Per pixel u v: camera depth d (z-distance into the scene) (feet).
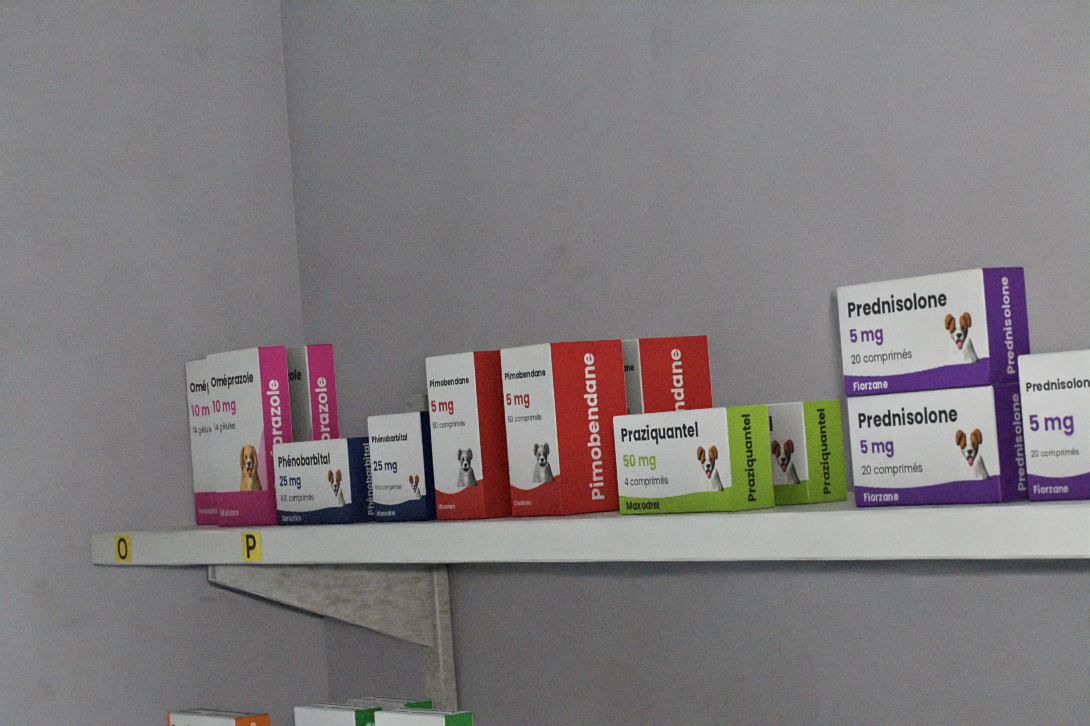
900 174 4.737
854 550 3.853
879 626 4.836
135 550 5.750
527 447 4.734
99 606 6.113
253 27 6.459
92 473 6.124
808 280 4.953
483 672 5.906
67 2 6.166
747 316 5.102
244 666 6.327
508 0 5.708
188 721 5.776
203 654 6.264
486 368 4.829
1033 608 4.518
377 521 5.115
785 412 4.331
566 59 5.545
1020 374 3.708
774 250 5.028
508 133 5.731
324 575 5.812
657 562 5.369
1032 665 4.526
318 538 5.107
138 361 6.214
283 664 6.391
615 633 5.496
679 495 4.319
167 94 6.306
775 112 5.008
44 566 6.038
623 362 4.821
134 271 6.223
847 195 4.854
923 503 3.874
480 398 4.817
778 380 5.036
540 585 5.710
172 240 6.288
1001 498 3.746
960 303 3.791
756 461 4.241
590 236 5.505
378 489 5.104
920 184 4.696
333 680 6.444
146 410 6.218
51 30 6.137
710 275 5.188
